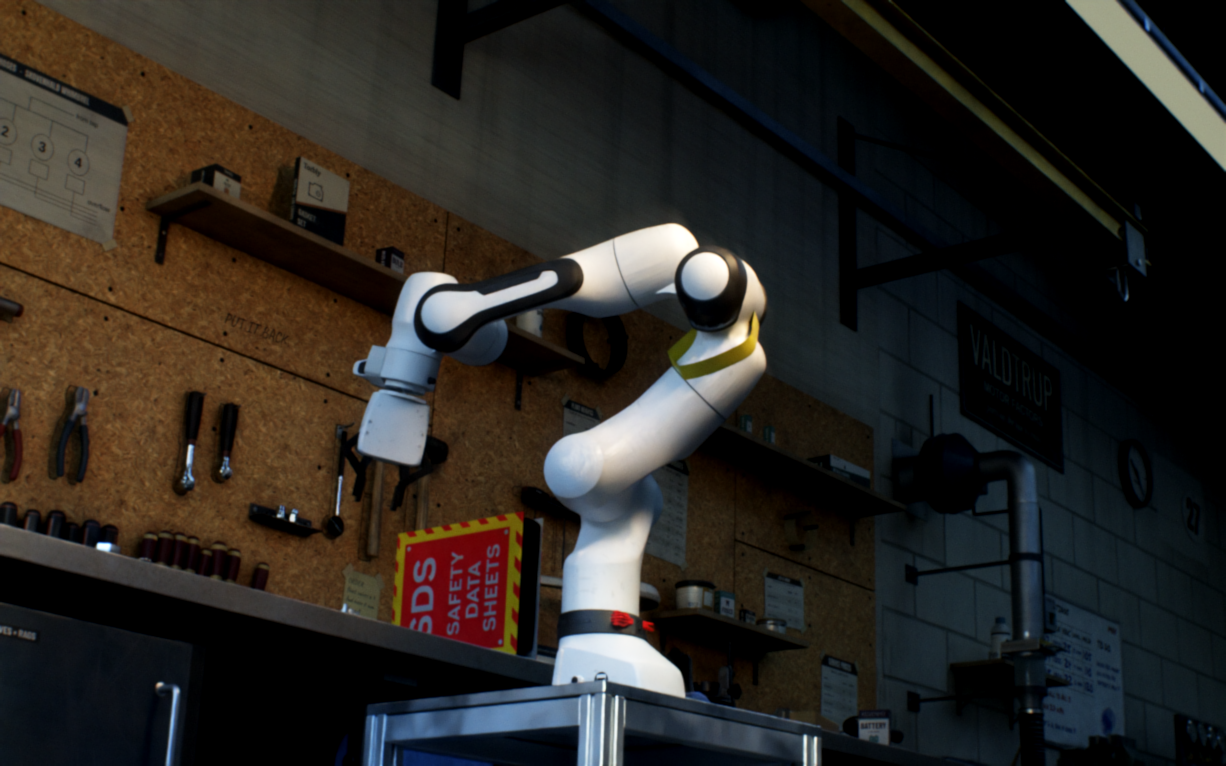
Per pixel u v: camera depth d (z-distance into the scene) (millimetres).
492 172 4385
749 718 2280
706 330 2421
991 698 6055
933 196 6422
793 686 4985
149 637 2283
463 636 2956
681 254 2489
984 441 6383
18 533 2114
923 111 6491
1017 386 6693
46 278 3216
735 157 5340
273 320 3654
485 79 4432
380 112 4093
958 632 5945
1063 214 4857
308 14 3958
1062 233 5265
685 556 4679
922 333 6137
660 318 4857
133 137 3442
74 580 2208
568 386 4412
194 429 3394
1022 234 5353
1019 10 6248
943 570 5654
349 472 3749
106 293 3321
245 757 3423
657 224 4931
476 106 4383
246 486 3512
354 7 4087
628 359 4638
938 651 5801
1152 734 7190
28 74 3263
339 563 3676
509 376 4235
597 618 2368
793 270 5493
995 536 6313
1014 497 5527
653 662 2313
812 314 5537
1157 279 7779
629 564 2417
